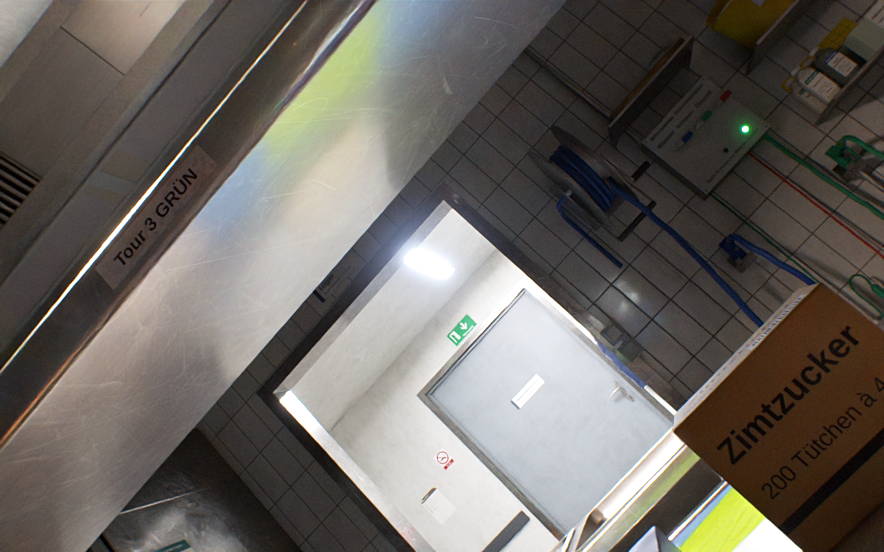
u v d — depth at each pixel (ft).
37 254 9.620
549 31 10.067
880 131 8.824
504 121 10.113
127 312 1.642
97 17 8.525
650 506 3.443
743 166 9.208
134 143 9.499
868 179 8.632
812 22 9.158
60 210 9.364
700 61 9.479
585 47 9.908
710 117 9.026
